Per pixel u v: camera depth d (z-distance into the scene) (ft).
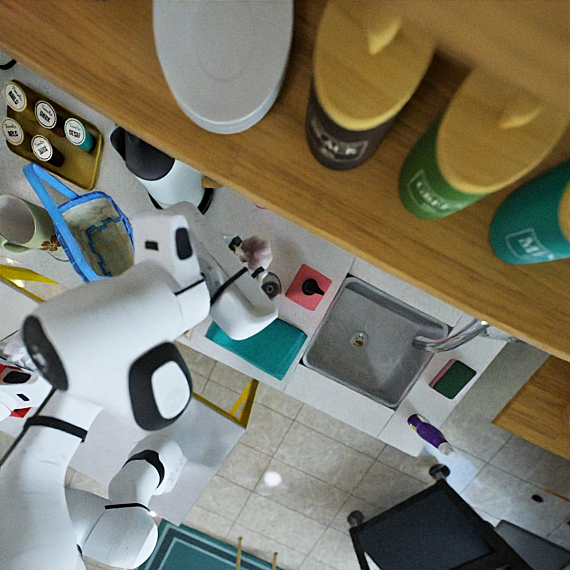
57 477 1.151
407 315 2.765
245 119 0.980
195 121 1.034
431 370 2.617
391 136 1.043
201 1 0.937
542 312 1.169
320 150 0.993
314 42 0.994
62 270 2.604
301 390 2.759
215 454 3.112
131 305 0.880
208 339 2.685
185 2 0.938
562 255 0.949
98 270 2.419
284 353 2.595
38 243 2.241
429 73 0.996
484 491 6.155
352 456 6.152
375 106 0.787
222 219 2.391
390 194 1.090
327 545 6.856
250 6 0.928
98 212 2.271
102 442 3.172
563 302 1.155
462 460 5.994
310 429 6.046
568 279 1.133
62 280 2.629
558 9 0.283
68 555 0.979
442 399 2.685
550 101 0.350
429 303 2.459
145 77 1.051
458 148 0.800
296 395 2.777
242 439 6.226
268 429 6.115
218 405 6.043
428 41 0.751
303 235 2.381
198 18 0.949
